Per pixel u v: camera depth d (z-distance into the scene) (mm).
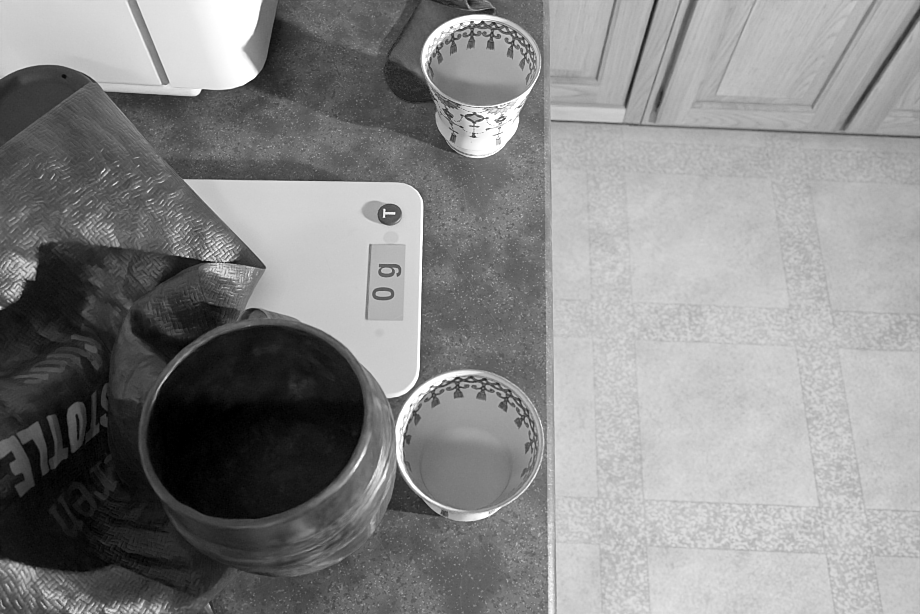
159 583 489
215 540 400
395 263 612
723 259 1702
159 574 495
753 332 1633
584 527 1464
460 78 668
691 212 1749
